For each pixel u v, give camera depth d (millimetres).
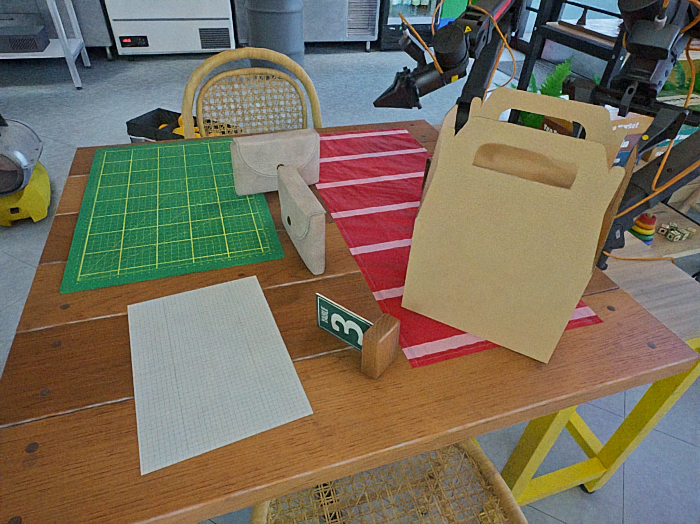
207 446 431
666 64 571
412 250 533
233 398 474
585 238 424
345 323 519
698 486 1186
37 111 2950
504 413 476
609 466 1058
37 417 447
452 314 558
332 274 641
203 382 488
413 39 887
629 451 1023
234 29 4218
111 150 907
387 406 476
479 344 549
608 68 1117
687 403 1391
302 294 605
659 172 714
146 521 378
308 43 4722
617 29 1237
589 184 395
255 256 660
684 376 841
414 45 880
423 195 496
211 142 959
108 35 3714
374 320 574
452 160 444
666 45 503
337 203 792
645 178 747
